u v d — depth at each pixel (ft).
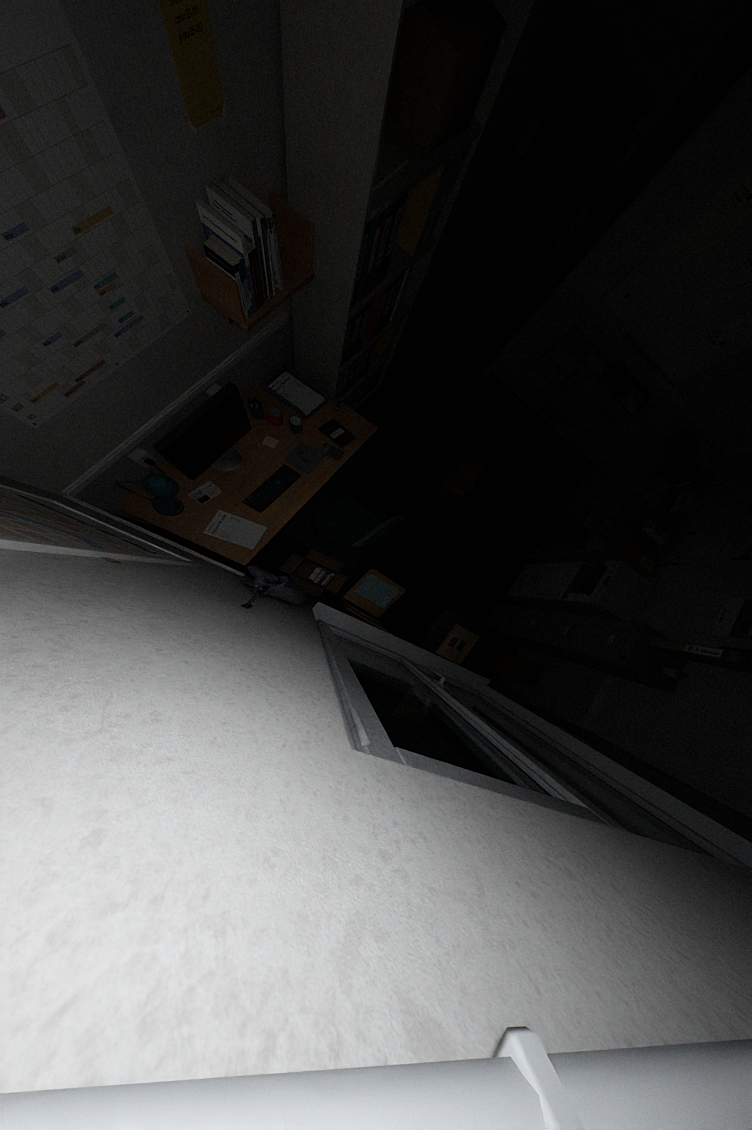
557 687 7.599
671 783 3.701
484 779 1.276
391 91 2.888
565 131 6.797
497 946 0.428
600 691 6.683
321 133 2.504
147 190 2.194
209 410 3.502
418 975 0.345
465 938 0.417
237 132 2.373
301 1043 0.254
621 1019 0.407
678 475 7.800
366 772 0.716
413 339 8.560
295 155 2.710
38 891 0.270
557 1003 0.388
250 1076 0.196
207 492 4.527
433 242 4.511
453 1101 0.222
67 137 1.745
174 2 1.708
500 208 8.384
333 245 3.275
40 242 1.954
